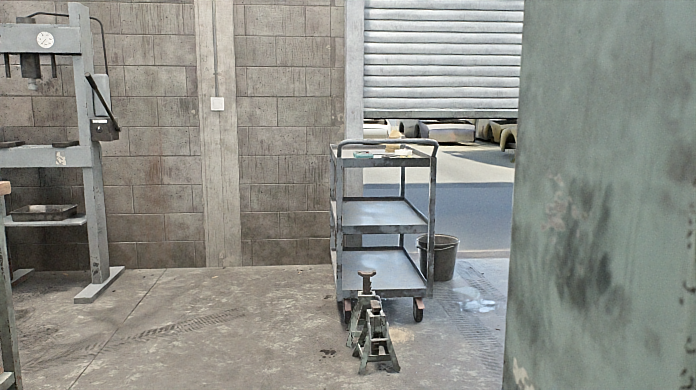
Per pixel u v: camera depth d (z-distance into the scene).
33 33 2.984
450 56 3.577
